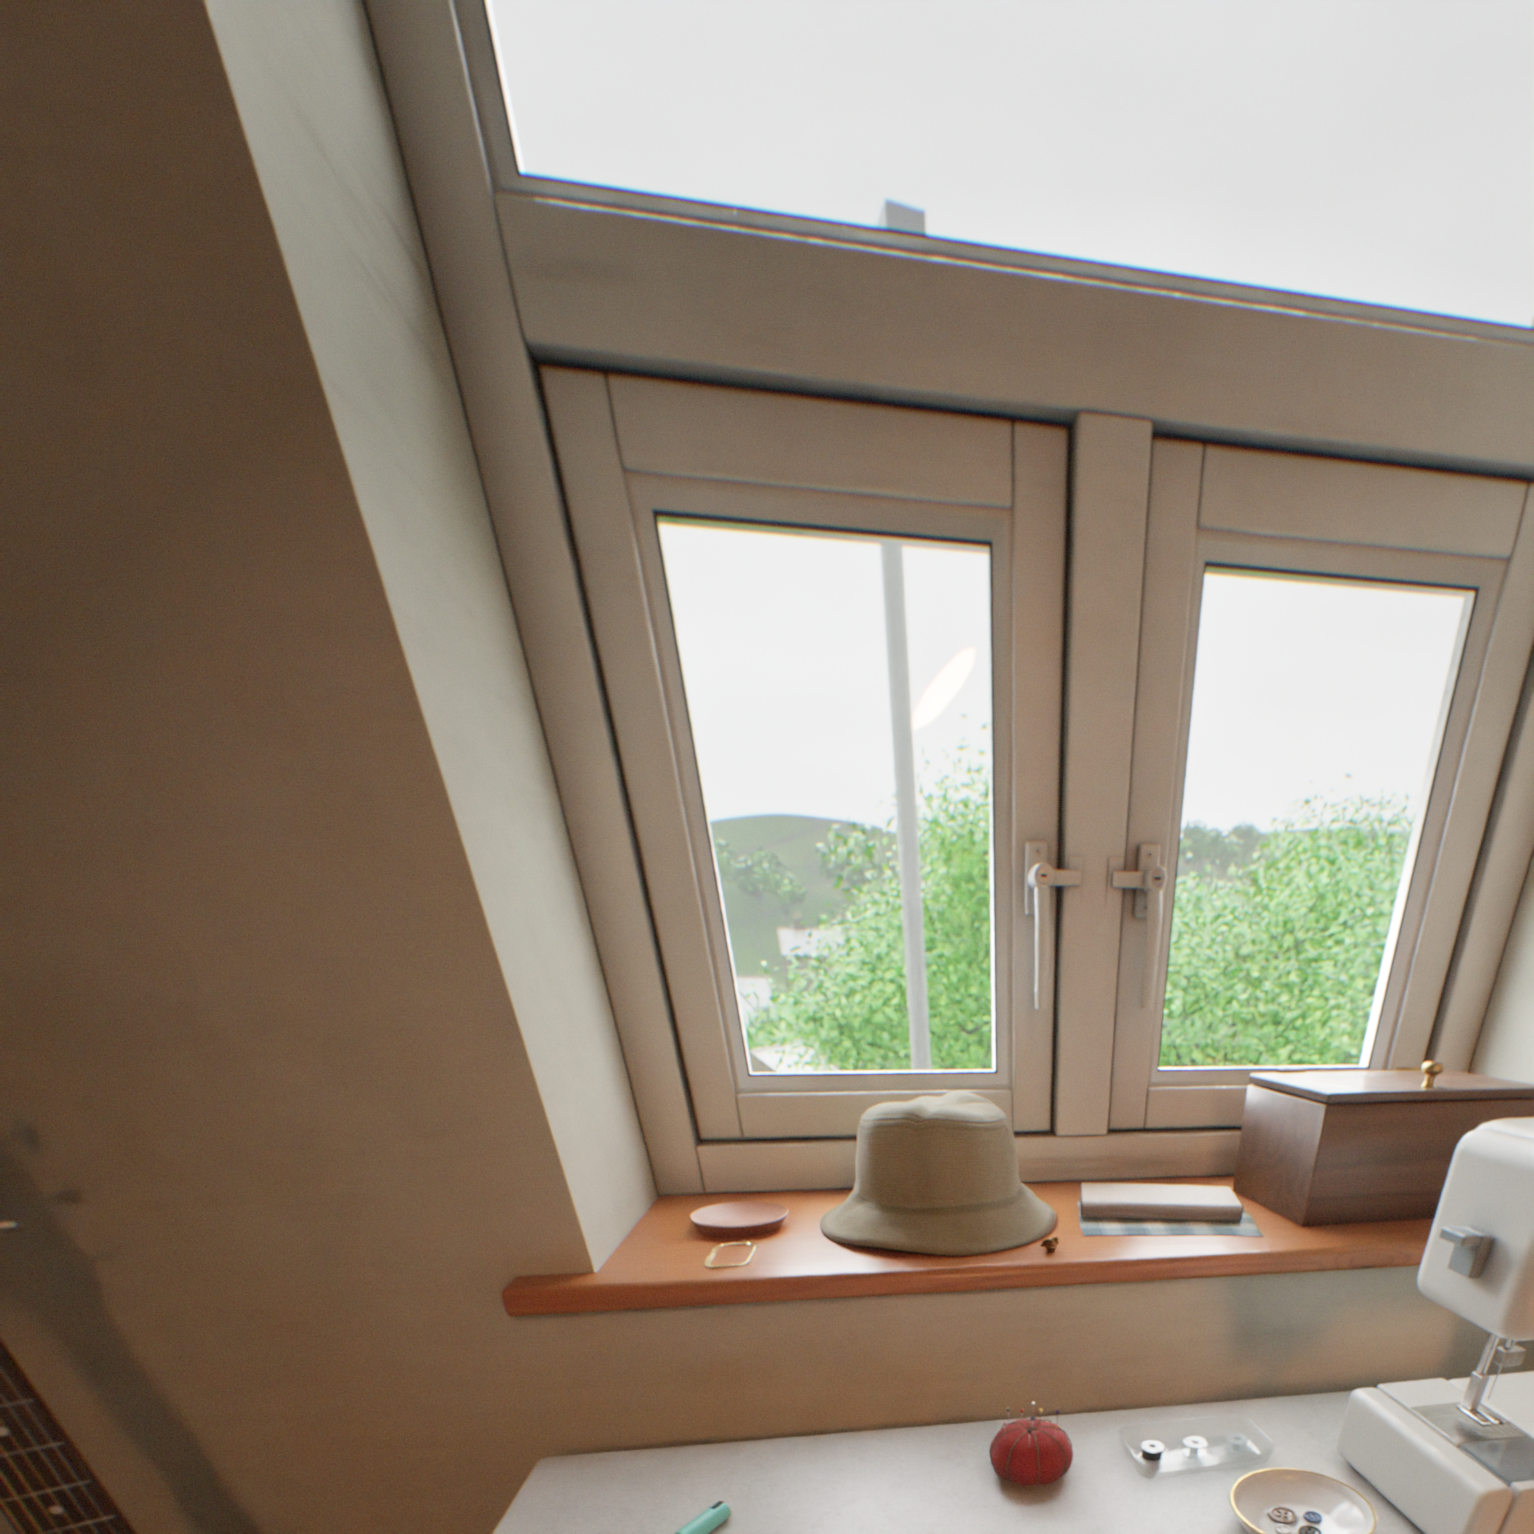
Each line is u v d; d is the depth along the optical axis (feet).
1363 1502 2.010
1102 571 2.481
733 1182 3.271
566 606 2.321
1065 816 2.812
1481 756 2.969
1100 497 2.393
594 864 2.647
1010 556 2.477
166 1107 2.032
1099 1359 2.942
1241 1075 3.492
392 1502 2.748
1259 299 2.258
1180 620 2.613
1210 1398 3.132
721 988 2.959
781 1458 2.305
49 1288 2.207
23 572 1.536
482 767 2.003
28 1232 2.127
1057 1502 2.126
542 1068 2.195
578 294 2.032
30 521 1.505
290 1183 2.173
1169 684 2.696
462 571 1.998
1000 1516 2.070
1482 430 2.461
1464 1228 1.693
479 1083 2.125
